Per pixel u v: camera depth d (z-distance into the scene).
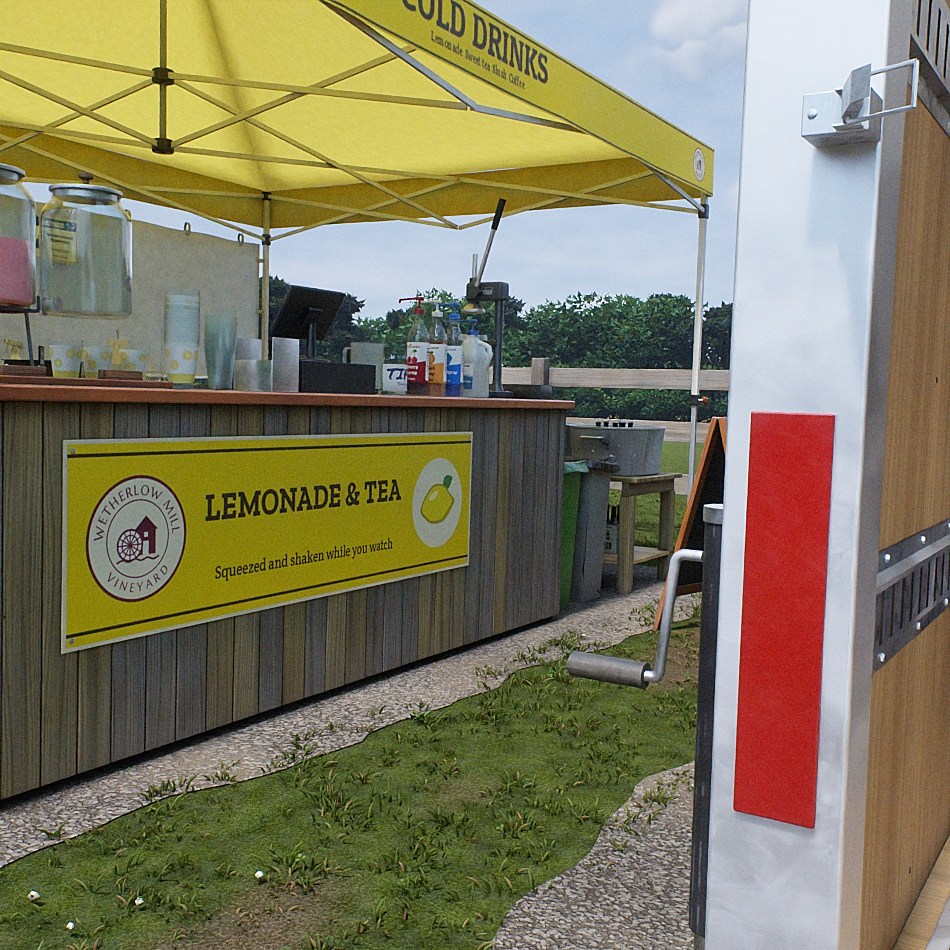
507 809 2.438
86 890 2.030
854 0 0.763
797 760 0.800
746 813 0.823
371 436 3.398
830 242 0.777
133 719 2.669
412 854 2.199
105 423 2.542
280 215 7.147
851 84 0.678
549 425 4.407
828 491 0.780
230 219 6.932
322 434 3.204
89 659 2.546
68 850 2.201
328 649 3.290
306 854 2.208
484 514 4.018
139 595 2.652
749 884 0.828
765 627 0.808
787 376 0.797
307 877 2.075
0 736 2.371
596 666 1.240
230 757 2.762
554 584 4.535
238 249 6.997
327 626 3.280
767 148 0.798
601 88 4.470
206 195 6.748
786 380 0.797
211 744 2.859
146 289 6.389
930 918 1.368
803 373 0.791
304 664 3.207
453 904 2.011
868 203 0.763
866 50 0.760
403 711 3.202
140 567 2.649
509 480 4.158
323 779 2.563
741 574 0.821
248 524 2.956
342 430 3.282
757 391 0.809
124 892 2.025
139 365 3.267
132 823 2.342
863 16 0.760
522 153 5.970
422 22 3.391
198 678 2.843
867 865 1.142
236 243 6.980
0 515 2.328
